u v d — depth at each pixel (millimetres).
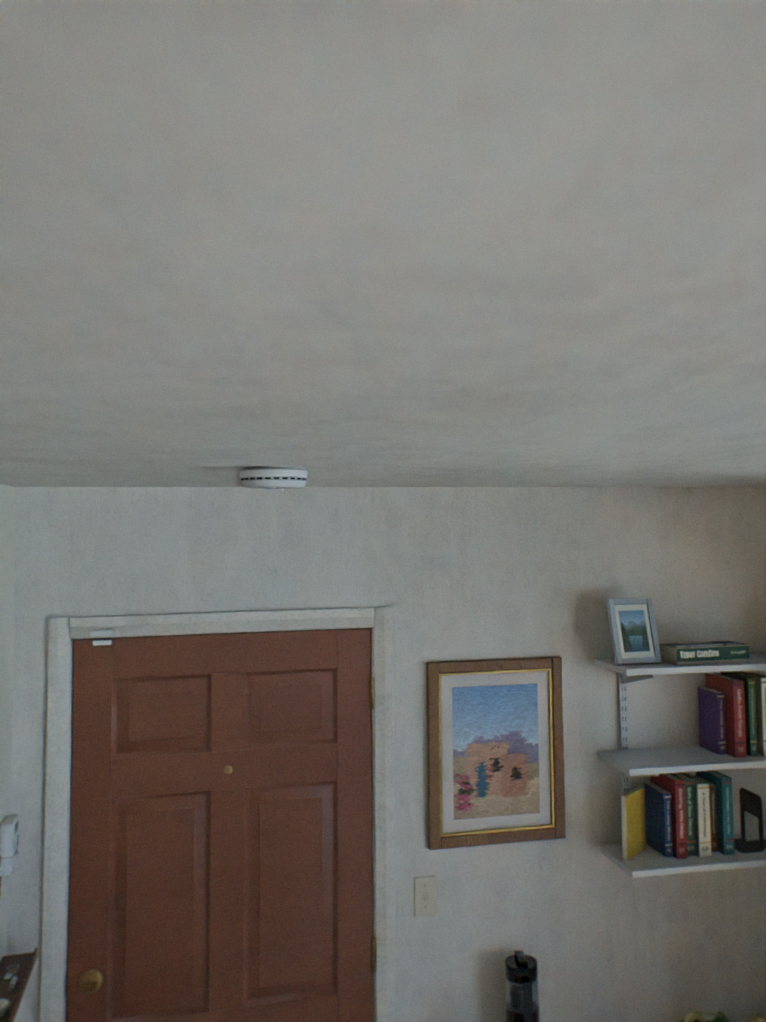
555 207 352
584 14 221
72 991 2722
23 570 2731
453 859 2993
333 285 461
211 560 2854
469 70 246
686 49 238
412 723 2979
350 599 2949
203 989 2815
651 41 233
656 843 3029
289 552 2910
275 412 977
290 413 987
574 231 381
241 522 2879
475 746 3010
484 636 3046
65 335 579
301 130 282
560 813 3052
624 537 3174
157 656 2808
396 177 319
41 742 2725
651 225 375
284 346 617
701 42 235
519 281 457
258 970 2847
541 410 983
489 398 883
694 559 3231
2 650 2552
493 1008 3005
